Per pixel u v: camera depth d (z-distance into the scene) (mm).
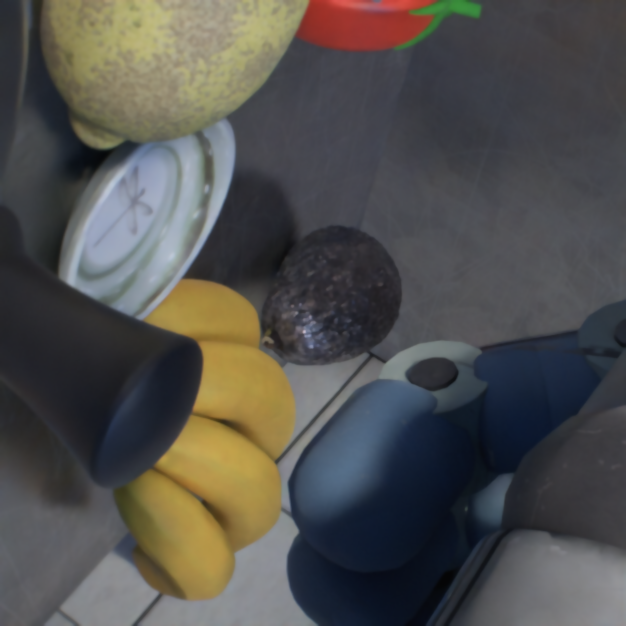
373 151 624
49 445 444
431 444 103
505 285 659
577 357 108
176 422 255
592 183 581
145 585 638
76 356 242
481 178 616
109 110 263
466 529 120
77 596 619
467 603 70
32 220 338
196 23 248
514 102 572
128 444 242
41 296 250
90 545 554
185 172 401
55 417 244
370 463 99
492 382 107
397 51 562
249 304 496
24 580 491
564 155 578
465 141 605
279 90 460
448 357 111
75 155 340
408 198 653
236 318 477
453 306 691
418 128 615
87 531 539
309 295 536
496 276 658
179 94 260
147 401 241
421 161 630
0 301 248
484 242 645
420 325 717
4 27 168
